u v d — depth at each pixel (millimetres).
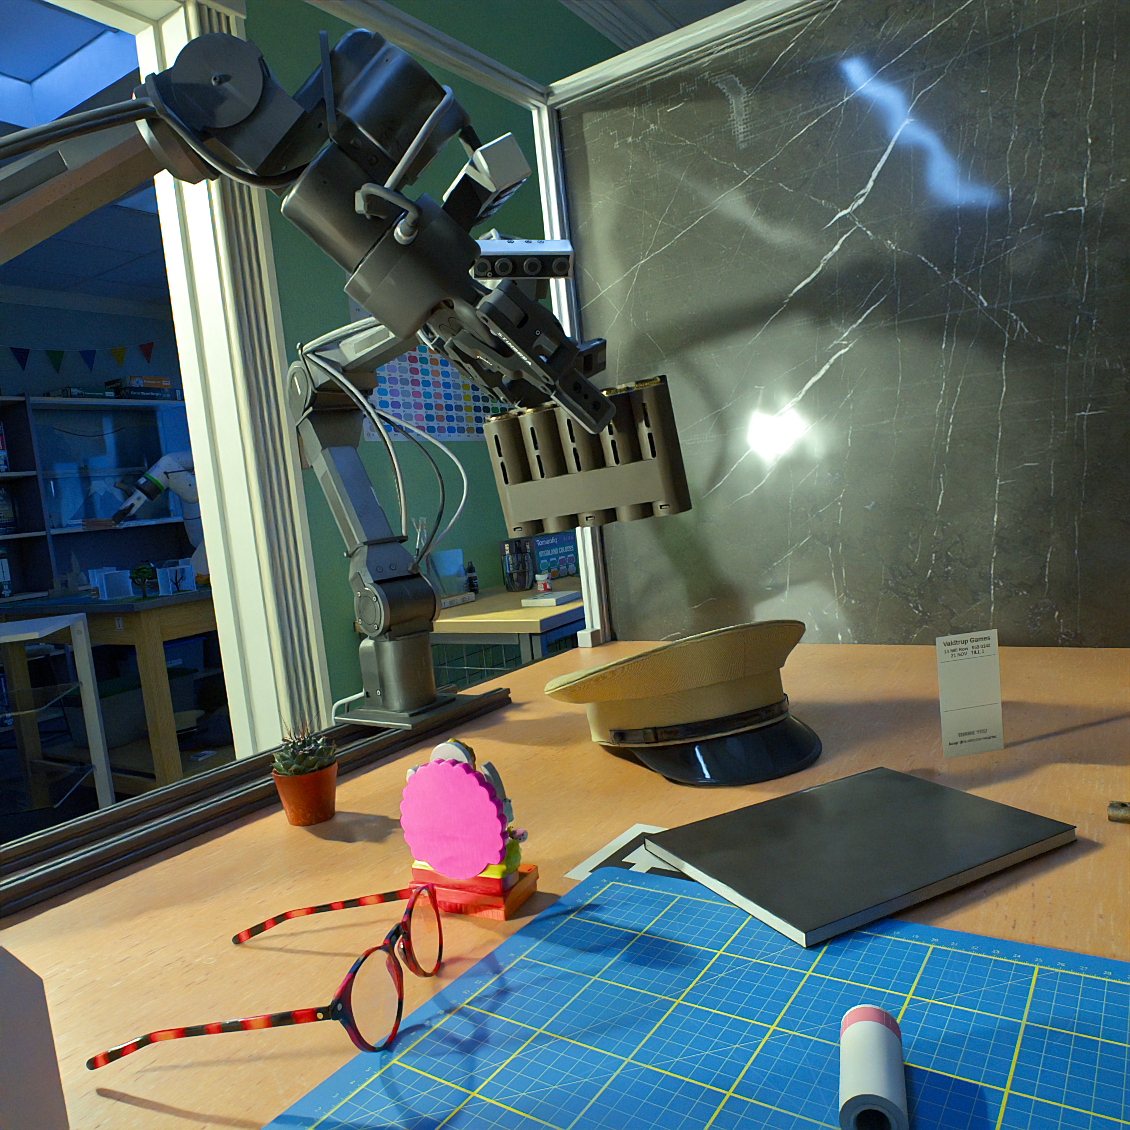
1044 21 1014
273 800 814
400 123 477
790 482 1265
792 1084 369
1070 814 610
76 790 4015
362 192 456
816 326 1213
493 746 928
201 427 1656
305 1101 390
